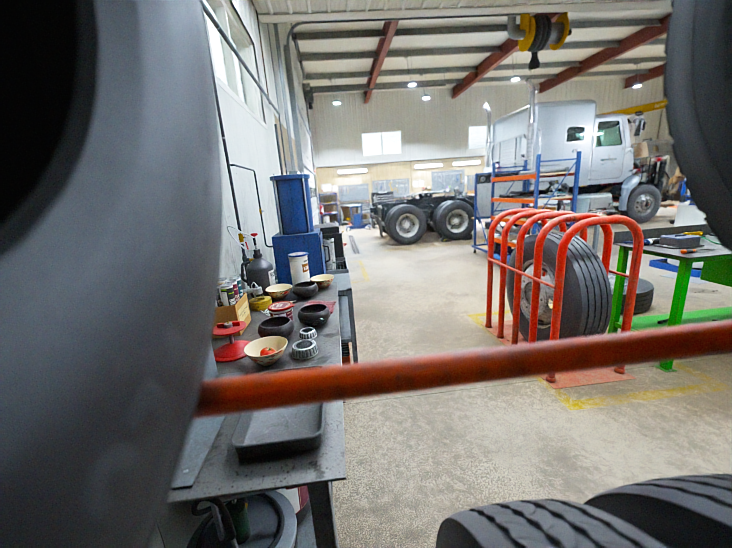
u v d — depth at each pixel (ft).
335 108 43.812
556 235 8.313
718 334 1.340
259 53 12.223
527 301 9.845
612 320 9.416
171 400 0.835
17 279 0.578
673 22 1.712
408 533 4.682
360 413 7.274
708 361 8.205
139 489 0.689
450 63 35.324
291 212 7.581
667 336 1.333
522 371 1.273
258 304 5.726
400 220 27.914
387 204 29.115
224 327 4.173
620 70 42.562
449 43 30.209
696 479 1.903
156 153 0.955
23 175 1.342
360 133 44.846
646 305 11.184
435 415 7.030
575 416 6.691
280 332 4.350
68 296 0.622
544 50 33.655
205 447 2.637
